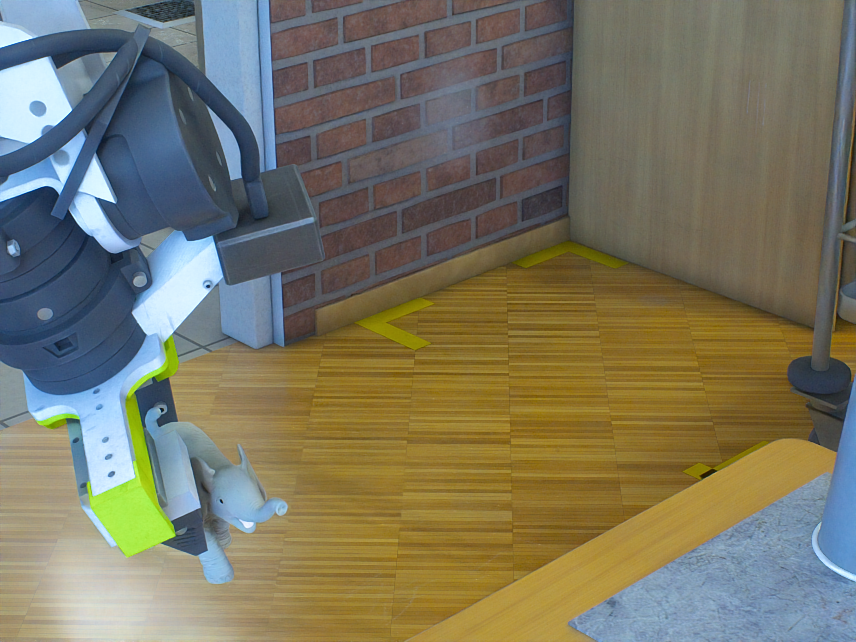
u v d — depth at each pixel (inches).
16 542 97.64
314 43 114.03
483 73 125.74
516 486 102.83
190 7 203.36
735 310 125.28
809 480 44.76
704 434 108.45
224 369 117.26
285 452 106.79
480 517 99.68
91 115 24.77
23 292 26.90
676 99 125.49
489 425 109.75
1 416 111.37
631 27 126.63
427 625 90.02
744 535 42.21
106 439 27.50
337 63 115.84
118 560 95.87
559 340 120.96
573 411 111.37
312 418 110.79
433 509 100.52
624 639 38.35
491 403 112.46
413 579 93.92
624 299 127.19
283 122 114.14
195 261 28.10
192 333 122.48
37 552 96.68
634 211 131.67
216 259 28.16
